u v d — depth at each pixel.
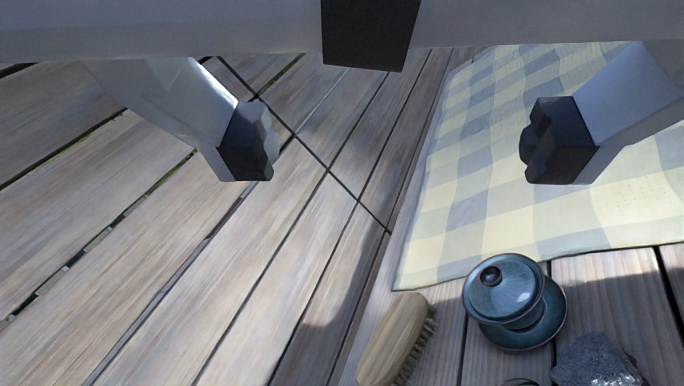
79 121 0.542
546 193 0.531
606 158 0.078
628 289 0.360
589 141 0.076
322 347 0.718
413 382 0.458
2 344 0.412
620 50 0.664
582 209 0.465
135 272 0.529
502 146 0.707
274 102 0.842
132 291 0.519
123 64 0.065
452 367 0.435
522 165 0.619
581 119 0.080
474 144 0.791
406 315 0.484
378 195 1.015
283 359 0.652
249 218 0.696
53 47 0.055
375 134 1.107
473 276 0.438
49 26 0.051
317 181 0.861
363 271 0.872
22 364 0.418
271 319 0.660
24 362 0.419
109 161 0.552
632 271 0.370
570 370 0.319
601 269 0.394
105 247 0.513
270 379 0.634
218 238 0.638
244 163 0.090
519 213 0.540
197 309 0.575
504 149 0.693
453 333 0.470
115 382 0.473
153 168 0.596
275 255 0.716
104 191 0.534
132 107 0.075
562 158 0.079
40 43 0.054
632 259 0.379
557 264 0.437
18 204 0.461
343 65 0.054
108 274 0.505
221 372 0.569
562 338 0.370
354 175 0.969
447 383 0.424
